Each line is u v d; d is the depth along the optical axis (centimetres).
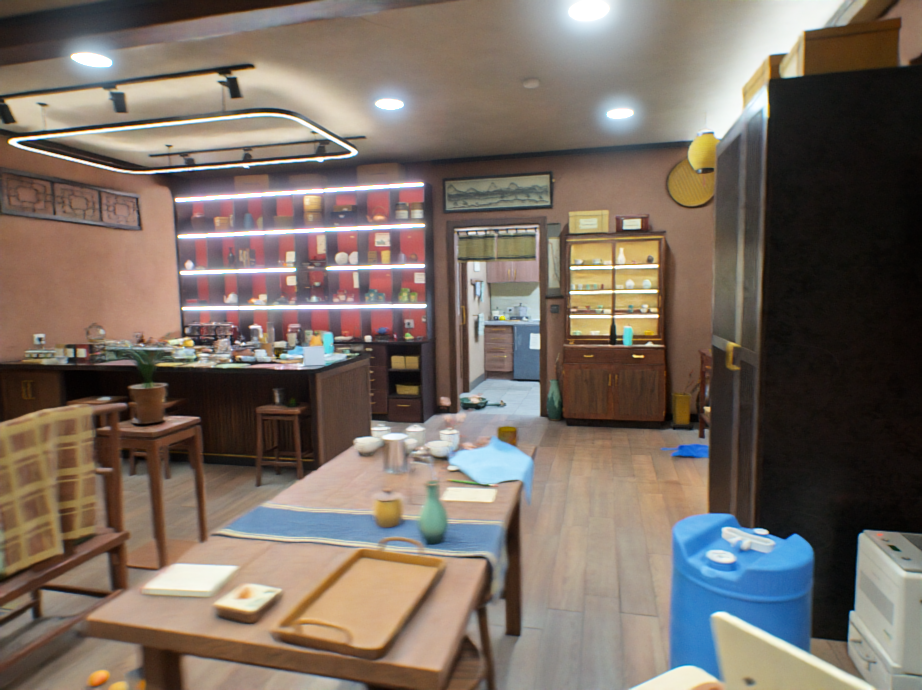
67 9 275.3
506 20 297.2
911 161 198.0
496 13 289.5
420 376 639.7
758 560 146.4
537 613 241.1
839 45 207.4
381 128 489.4
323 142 521.0
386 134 508.3
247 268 647.2
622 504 360.7
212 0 259.3
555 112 453.8
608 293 581.4
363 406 476.9
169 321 657.2
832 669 64.0
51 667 211.7
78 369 442.6
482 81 383.4
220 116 376.9
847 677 62.7
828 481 214.1
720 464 286.7
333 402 423.7
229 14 258.8
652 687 96.5
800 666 67.0
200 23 266.8
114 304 583.0
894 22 201.7
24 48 290.1
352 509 163.8
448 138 525.4
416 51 333.6
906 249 200.9
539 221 591.5
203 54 332.3
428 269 604.7
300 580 124.2
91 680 199.6
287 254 661.4
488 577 182.0
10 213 478.0
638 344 554.0
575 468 434.4
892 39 202.7
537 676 201.9
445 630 104.9
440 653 98.3
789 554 149.0
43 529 193.1
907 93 196.4
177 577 123.6
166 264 652.2
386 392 595.7
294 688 198.1
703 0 280.1
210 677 204.5
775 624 143.4
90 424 211.6
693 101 432.9
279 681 201.8
